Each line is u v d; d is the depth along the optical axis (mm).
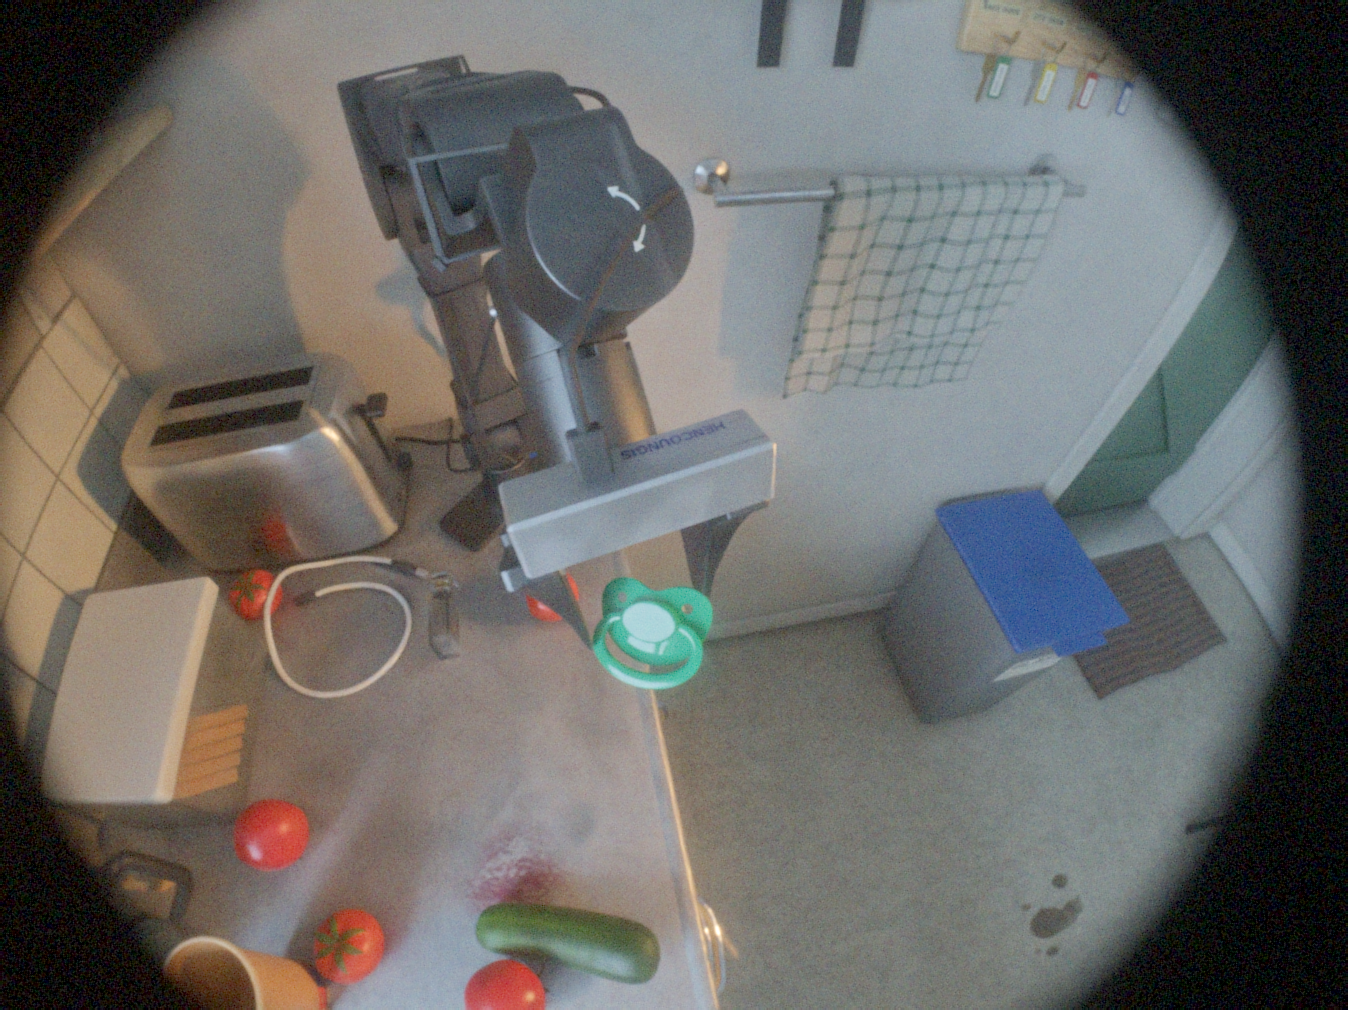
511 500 182
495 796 519
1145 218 748
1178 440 1551
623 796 519
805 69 550
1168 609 1581
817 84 564
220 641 615
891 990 1068
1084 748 1356
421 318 697
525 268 189
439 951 440
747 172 629
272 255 597
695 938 445
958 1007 1033
